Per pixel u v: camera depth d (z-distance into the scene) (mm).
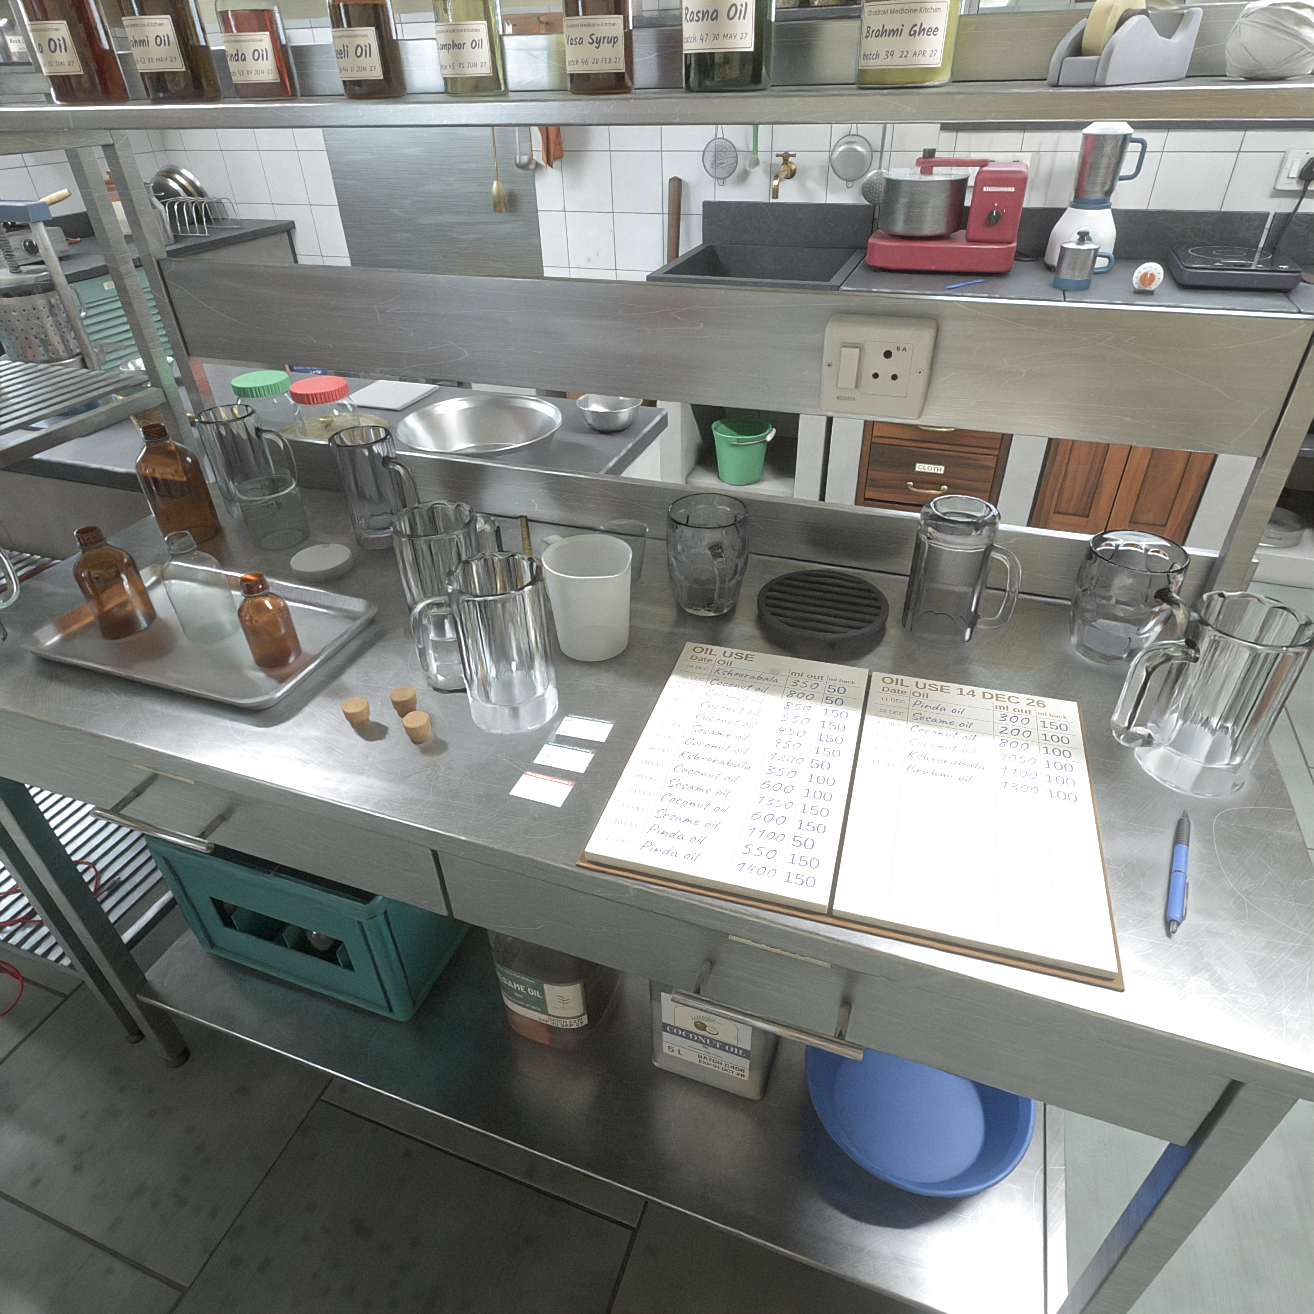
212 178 3744
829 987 699
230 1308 1157
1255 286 2297
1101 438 864
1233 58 611
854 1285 1160
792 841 683
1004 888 641
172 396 1316
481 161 3291
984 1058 679
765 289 904
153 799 932
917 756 764
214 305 1160
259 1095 1397
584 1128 1136
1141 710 827
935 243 2541
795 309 899
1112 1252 781
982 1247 1011
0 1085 1424
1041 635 937
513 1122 1145
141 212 1119
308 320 1120
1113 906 640
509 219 3379
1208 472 2487
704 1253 1196
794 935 633
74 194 3419
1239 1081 596
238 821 893
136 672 887
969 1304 965
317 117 784
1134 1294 785
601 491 1138
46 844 1137
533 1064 1211
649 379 999
